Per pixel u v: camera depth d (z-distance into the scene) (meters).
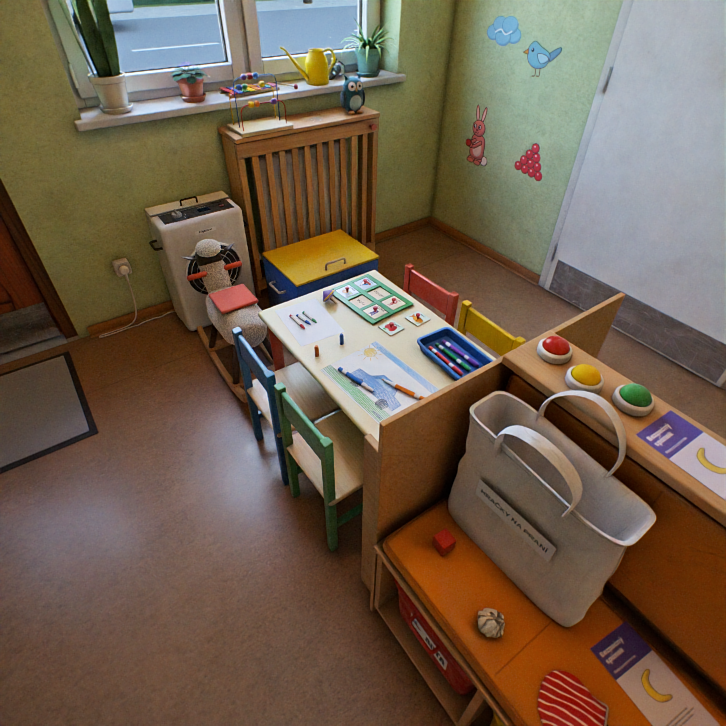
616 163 2.005
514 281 2.632
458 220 2.944
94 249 2.047
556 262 2.437
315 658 1.245
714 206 1.772
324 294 1.565
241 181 2.064
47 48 1.608
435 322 1.516
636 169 1.949
